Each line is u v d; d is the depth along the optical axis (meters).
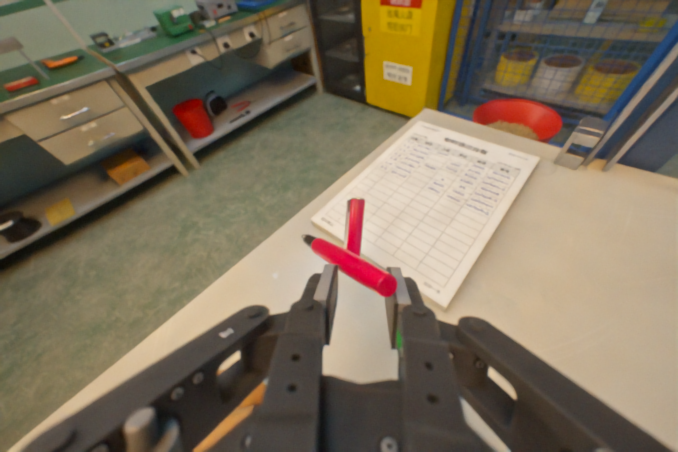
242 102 2.303
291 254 0.360
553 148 0.428
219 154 2.130
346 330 0.289
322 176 1.808
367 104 2.336
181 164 1.922
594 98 1.715
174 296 1.363
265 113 2.464
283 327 0.094
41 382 1.182
